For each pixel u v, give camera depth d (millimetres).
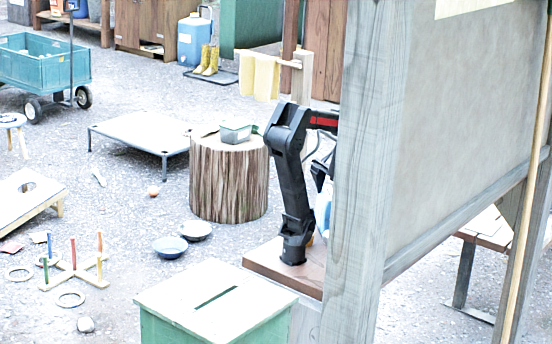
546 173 2726
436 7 1680
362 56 1515
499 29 2023
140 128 5160
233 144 4198
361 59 1518
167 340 1497
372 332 1806
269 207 4541
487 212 3503
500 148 2290
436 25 1705
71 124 5745
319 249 2091
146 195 4613
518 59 2209
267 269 1993
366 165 1583
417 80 1703
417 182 1858
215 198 4258
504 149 2323
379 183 1608
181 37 7340
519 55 2208
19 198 4158
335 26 6234
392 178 1651
